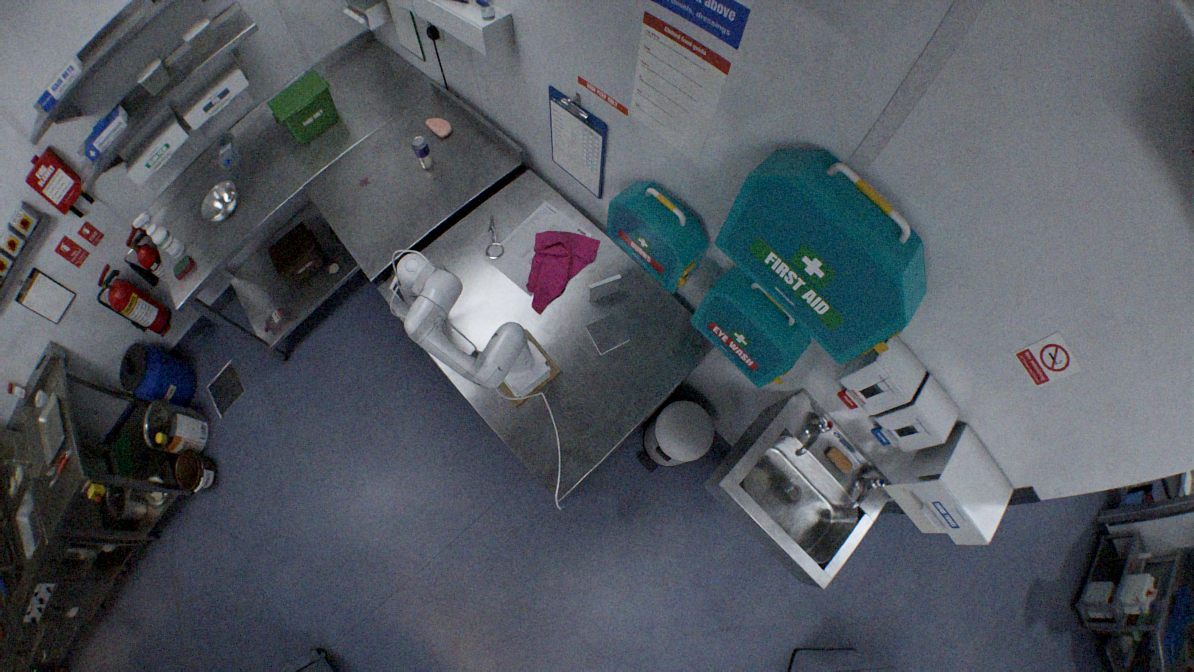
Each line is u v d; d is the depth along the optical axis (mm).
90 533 1309
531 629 1889
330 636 1811
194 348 2258
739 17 611
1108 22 164
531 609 1921
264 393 2193
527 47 1109
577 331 1407
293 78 1705
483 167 1565
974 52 358
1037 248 445
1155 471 338
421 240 1477
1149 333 304
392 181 1545
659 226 1189
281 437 2123
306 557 1935
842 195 700
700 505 2091
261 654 1729
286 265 1997
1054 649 1656
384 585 1921
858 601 1921
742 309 1039
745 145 828
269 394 2193
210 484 1974
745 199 854
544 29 999
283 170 1588
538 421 1319
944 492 738
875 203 606
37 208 901
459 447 2151
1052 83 288
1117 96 211
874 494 1217
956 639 1798
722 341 1216
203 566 1852
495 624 1890
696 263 1196
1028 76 313
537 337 1398
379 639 1830
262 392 2194
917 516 909
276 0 1325
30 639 898
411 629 1859
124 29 749
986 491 723
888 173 611
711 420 1857
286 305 2146
